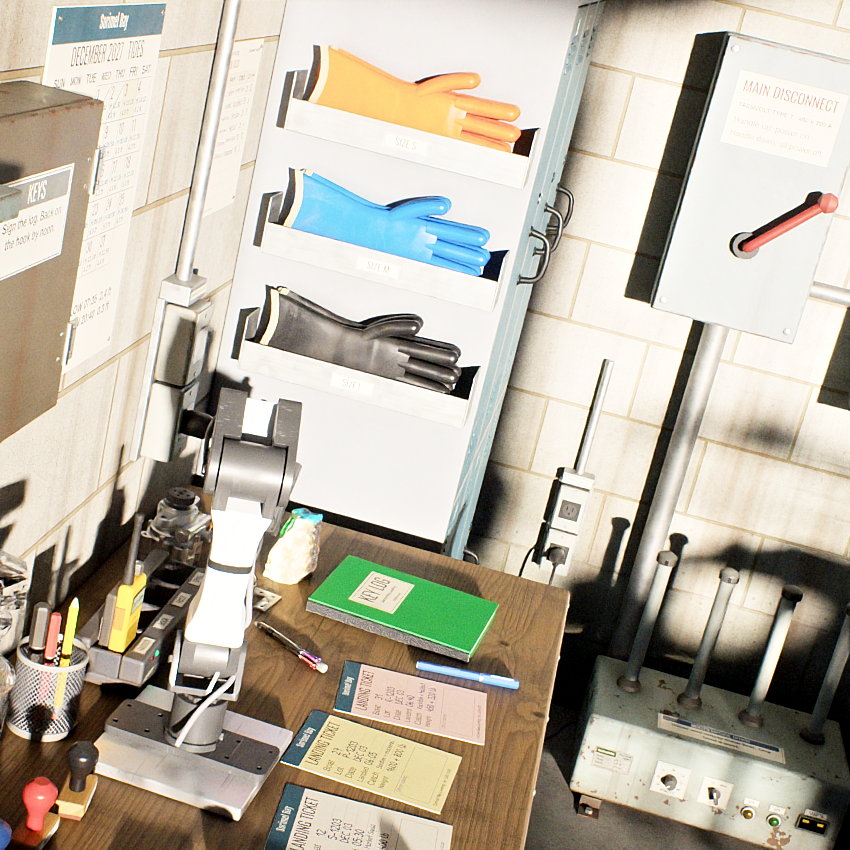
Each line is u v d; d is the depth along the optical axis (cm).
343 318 248.9
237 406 162.6
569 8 231.8
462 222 243.7
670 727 351.0
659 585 356.3
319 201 239.5
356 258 239.7
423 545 260.3
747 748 349.9
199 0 195.9
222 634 170.7
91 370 192.7
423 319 249.2
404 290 248.4
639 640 361.2
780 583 381.3
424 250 238.8
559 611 240.3
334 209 239.4
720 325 349.8
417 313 249.1
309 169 245.4
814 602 381.2
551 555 378.6
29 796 152.6
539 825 344.0
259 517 161.4
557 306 371.0
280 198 245.2
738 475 375.3
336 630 216.5
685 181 342.4
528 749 196.9
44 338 147.7
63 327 152.2
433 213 237.2
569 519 379.2
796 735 361.9
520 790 187.0
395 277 239.5
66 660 175.2
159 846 160.1
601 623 392.3
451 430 253.7
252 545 163.8
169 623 195.9
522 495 386.1
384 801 177.8
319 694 198.1
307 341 246.1
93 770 169.9
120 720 176.7
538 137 236.0
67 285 150.1
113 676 186.2
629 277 366.2
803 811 346.3
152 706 181.2
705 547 381.9
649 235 362.6
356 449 257.5
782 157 335.9
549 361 375.2
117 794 167.2
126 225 189.6
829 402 366.6
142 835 161.2
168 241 211.0
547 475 383.5
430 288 239.1
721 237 342.9
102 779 169.2
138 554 221.9
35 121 131.3
